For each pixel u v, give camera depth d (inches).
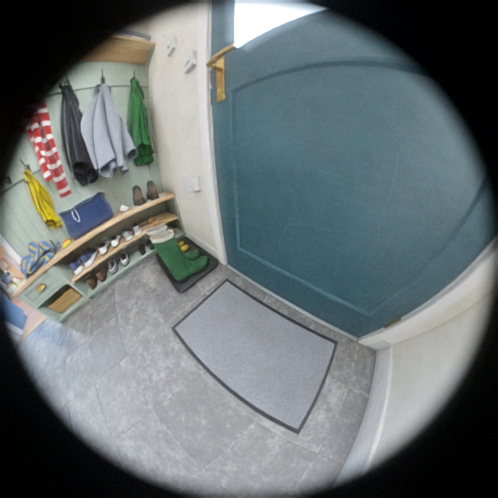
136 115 13.55
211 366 13.48
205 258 31.29
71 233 11.33
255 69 4.49
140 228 30.78
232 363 14.15
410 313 6.02
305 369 12.43
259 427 5.94
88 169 11.82
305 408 7.35
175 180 28.26
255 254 22.98
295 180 11.39
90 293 17.09
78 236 13.08
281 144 9.81
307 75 3.44
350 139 5.55
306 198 11.74
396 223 6.00
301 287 18.67
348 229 10.08
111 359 9.27
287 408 7.86
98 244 23.62
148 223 35.64
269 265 21.40
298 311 21.54
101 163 11.00
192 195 26.03
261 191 15.03
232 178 16.23
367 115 3.30
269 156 11.49
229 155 14.07
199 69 5.43
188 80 7.58
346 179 7.86
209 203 21.97
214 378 12.03
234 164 14.78
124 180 24.45
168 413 5.99
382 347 9.84
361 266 10.52
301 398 8.76
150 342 14.86
